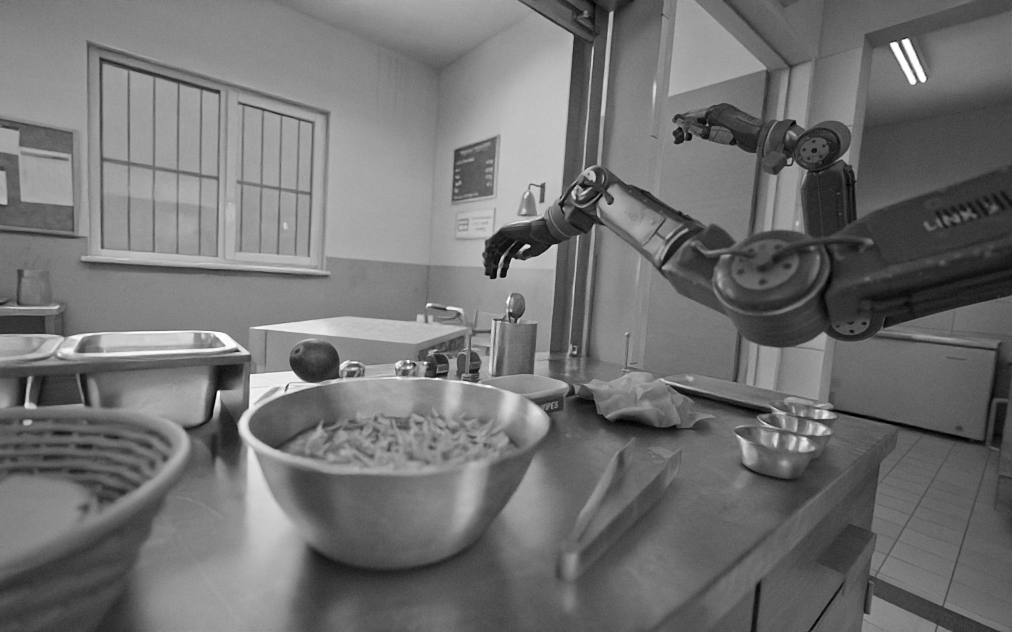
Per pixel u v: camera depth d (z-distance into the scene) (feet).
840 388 14.228
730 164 6.521
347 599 0.925
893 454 10.831
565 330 4.460
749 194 6.326
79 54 8.479
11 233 8.161
